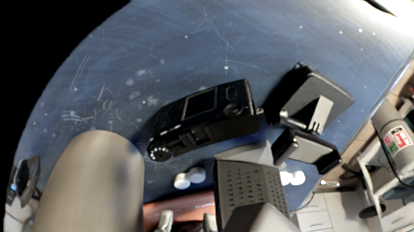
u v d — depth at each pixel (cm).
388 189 130.6
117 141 13.6
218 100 12.6
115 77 6.7
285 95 15.3
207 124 12.1
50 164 8.3
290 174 34.3
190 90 13.0
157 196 31.0
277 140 15.6
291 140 14.1
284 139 14.7
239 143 23.6
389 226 128.6
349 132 23.9
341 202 219.7
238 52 10.0
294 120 16.1
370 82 13.8
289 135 14.2
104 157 11.9
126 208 15.1
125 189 15.1
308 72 12.1
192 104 13.0
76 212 8.5
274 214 6.3
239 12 5.5
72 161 8.3
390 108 69.7
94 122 9.8
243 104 12.2
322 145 16.5
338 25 6.8
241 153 24.4
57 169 6.9
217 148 23.5
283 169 32.7
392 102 86.7
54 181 6.5
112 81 6.9
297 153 17.1
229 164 23.4
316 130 17.3
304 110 16.8
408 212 105.8
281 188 28.0
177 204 33.4
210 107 12.6
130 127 14.0
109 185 12.6
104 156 11.9
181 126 12.2
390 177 164.5
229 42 8.7
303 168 33.4
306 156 17.8
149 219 36.2
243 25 7.0
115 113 10.8
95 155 10.8
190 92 13.2
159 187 28.4
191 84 12.3
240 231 6.2
